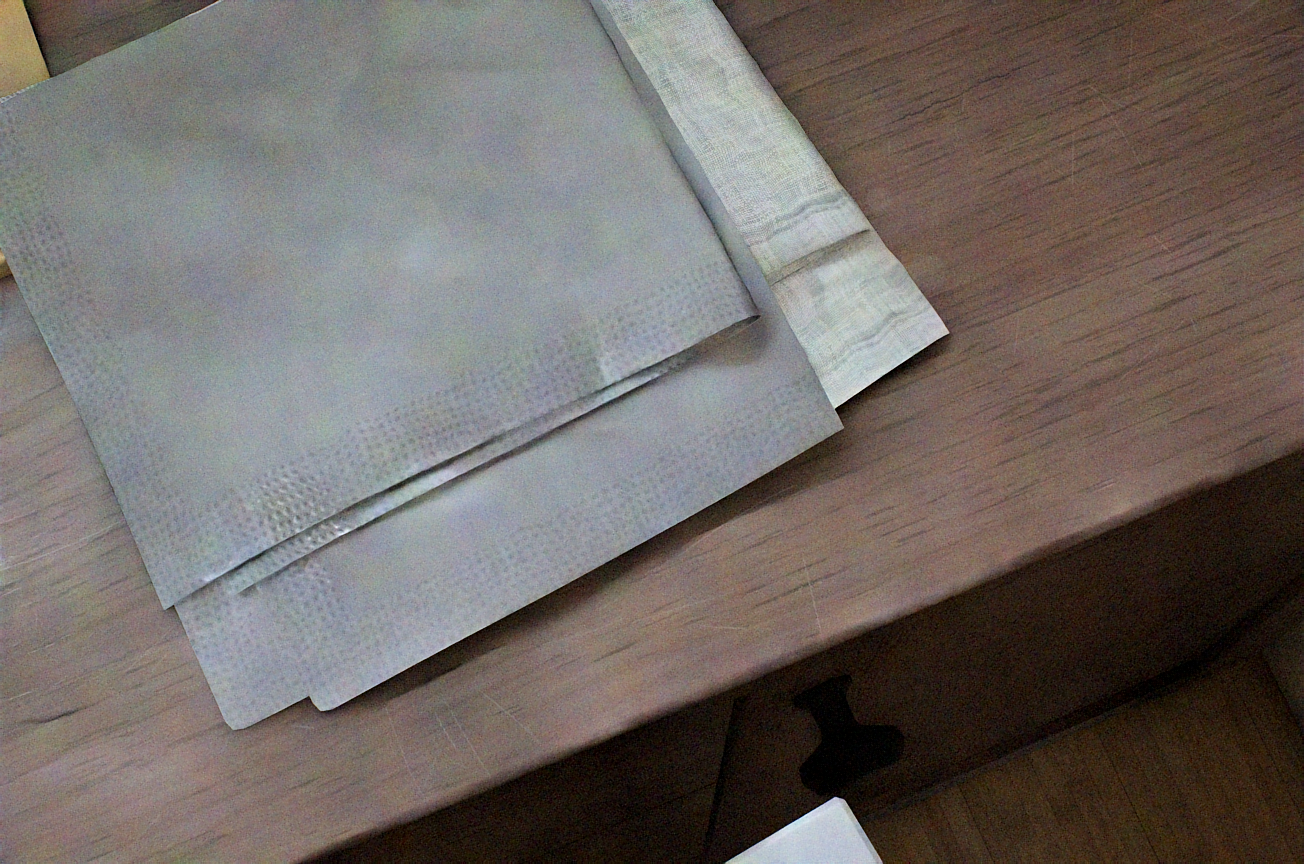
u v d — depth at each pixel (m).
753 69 0.531
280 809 0.480
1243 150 0.534
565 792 0.617
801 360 0.503
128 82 0.517
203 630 0.492
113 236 0.510
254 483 0.491
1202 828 1.270
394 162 0.514
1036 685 0.957
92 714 0.487
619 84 0.514
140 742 0.485
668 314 0.500
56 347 0.509
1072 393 0.513
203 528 0.492
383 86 0.520
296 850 0.477
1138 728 1.289
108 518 0.502
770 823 0.960
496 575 0.489
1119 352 0.516
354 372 0.496
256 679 0.487
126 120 0.516
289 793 0.481
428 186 0.512
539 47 0.521
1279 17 0.546
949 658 0.750
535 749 0.485
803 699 0.625
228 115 0.518
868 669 0.637
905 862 1.263
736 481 0.499
